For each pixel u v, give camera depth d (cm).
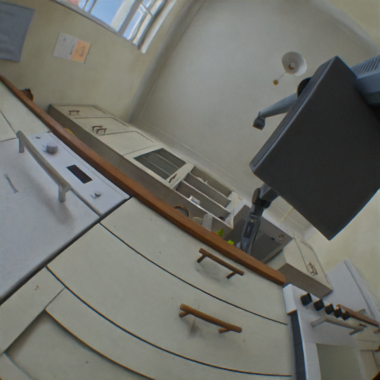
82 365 9.9
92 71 139.5
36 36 58.9
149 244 33.9
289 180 27.6
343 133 20.7
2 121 32.1
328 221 27.3
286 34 153.0
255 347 21.2
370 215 137.1
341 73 16.6
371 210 138.4
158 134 277.7
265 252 124.8
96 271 22.6
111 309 18.8
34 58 71.4
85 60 120.6
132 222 36.5
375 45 85.3
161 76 237.7
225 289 32.7
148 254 31.6
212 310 26.6
